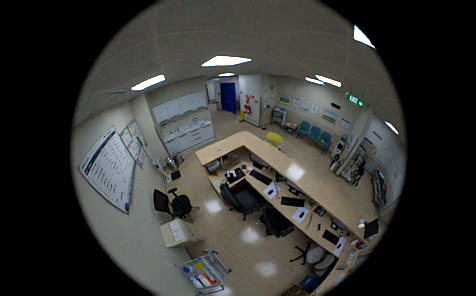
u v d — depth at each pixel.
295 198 1.345
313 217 1.018
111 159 0.527
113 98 0.380
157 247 0.526
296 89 3.396
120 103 0.837
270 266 0.844
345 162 1.852
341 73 0.418
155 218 1.013
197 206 1.932
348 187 1.758
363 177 1.716
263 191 1.551
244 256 1.107
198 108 3.257
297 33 0.184
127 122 1.174
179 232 0.964
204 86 3.199
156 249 0.476
